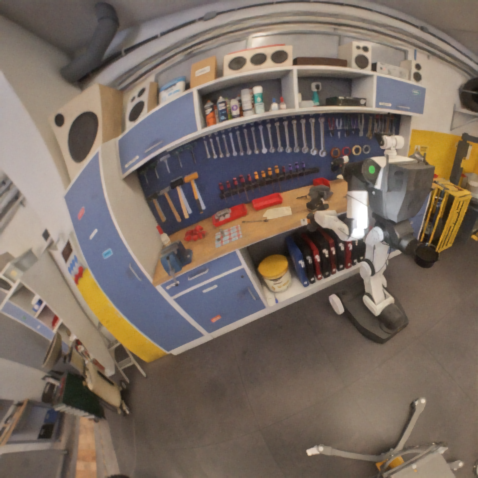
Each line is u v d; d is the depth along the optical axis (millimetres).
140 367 1031
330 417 1168
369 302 1532
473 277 2171
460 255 2466
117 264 598
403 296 1970
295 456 934
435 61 1268
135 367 1072
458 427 1051
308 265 1697
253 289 1446
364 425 1129
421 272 2220
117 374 842
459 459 851
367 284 1527
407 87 1177
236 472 730
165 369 1206
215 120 787
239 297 1408
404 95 1229
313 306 1868
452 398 1229
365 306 1682
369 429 1107
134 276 736
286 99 1022
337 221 949
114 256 560
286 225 1228
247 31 401
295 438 1035
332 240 1693
